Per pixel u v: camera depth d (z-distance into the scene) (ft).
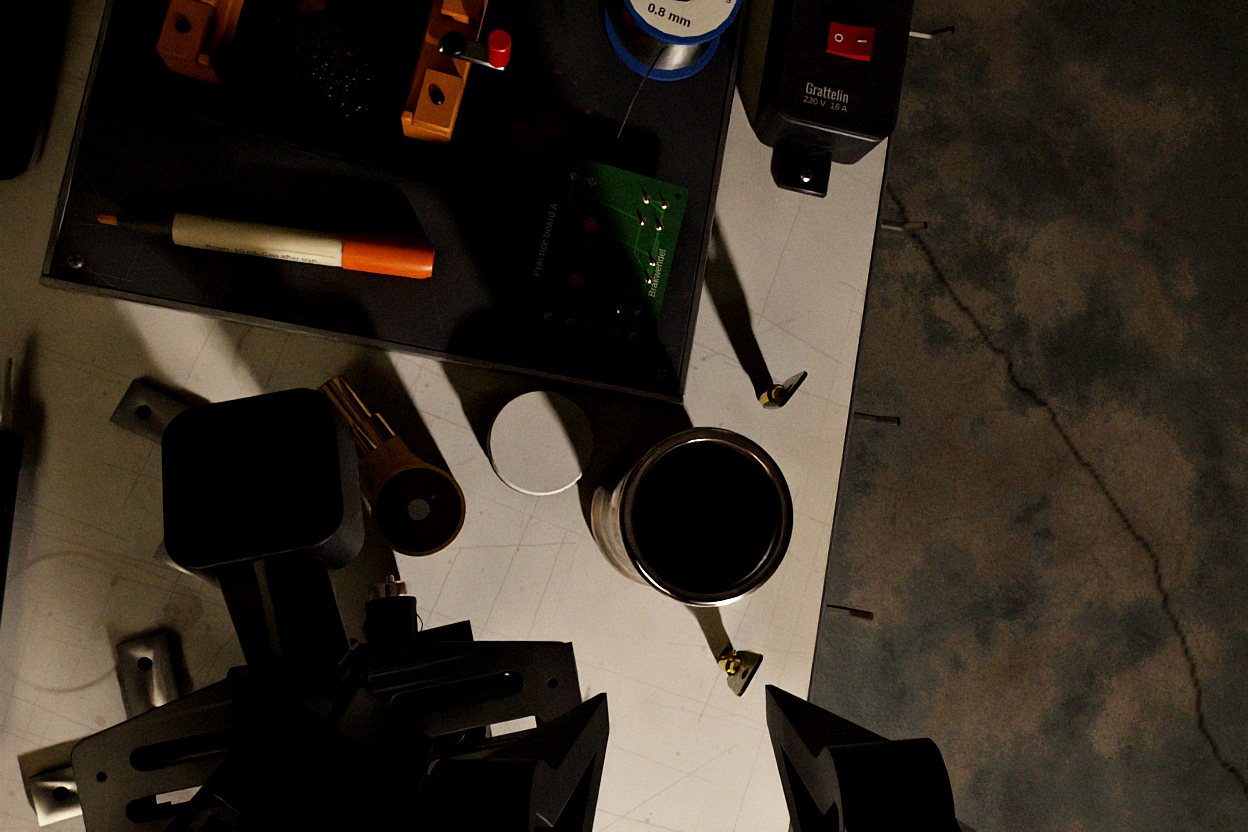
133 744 1.006
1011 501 4.627
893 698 4.450
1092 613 4.652
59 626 1.352
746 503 1.372
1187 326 4.864
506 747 0.716
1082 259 4.795
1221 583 4.781
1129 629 4.678
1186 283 4.883
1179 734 4.678
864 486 4.508
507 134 1.489
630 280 1.464
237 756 0.780
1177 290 4.871
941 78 4.743
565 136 1.504
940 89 4.738
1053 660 4.598
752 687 1.511
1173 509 4.769
